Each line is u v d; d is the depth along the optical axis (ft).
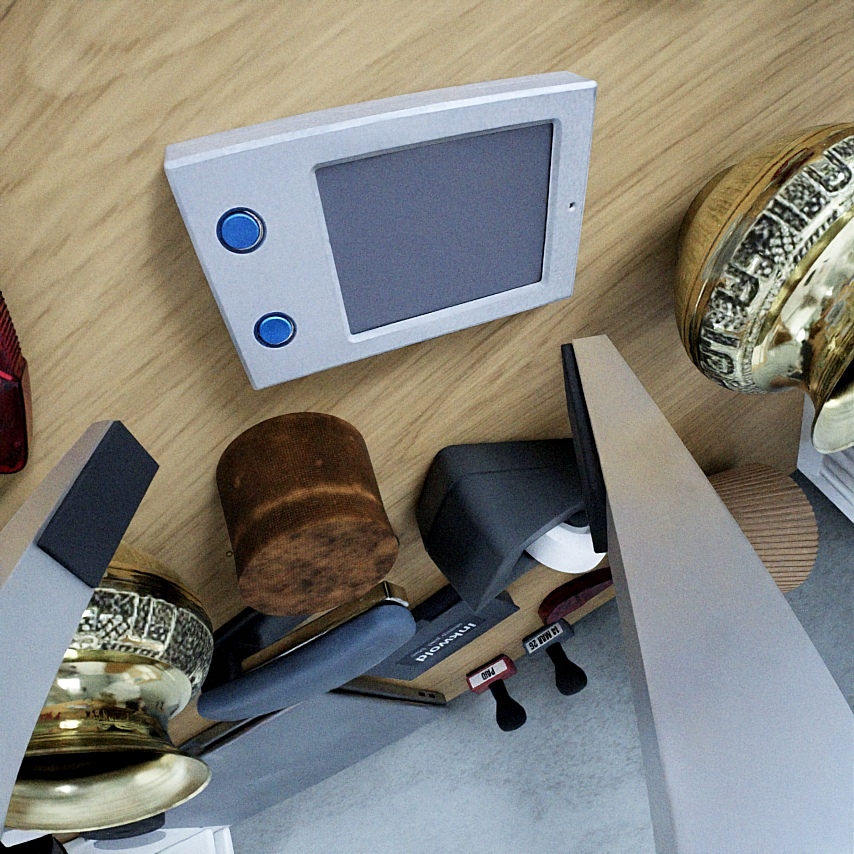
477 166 0.493
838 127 0.502
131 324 0.519
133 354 0.541
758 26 0.541
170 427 0.621
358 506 0.607
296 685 0.820
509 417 0.858
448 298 0.585
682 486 0.203
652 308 0.810
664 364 0.925
